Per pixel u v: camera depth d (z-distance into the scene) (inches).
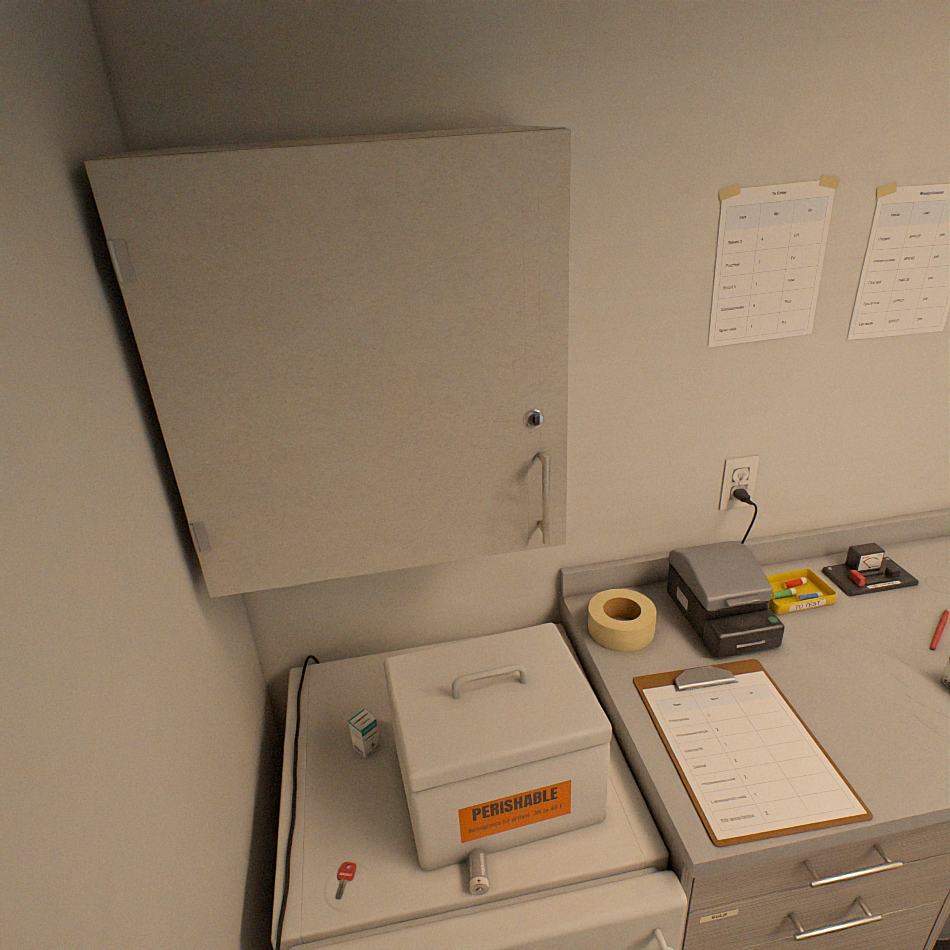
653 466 52.47
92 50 33.55
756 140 42.87
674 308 46.94
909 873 42.22
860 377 52.22
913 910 44.48
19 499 21.05
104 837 23.63
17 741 19.19
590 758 37.26
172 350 31.94
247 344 32.44
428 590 53.89
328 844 39.98
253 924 41.40
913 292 49.67
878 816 37.56
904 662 47.42
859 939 44.93
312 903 37.03
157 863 27.96
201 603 39.55
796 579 54.93
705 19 39.29
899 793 38.71
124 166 28.30
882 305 49.69
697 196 43.78
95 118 32.65
